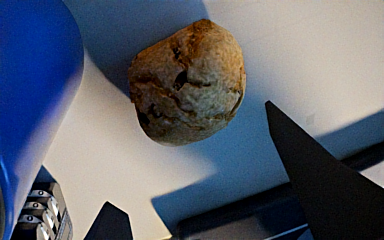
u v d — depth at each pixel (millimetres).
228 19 154
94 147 180
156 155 183
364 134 183
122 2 149
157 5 150
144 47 159
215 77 132
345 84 170
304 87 170
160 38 157
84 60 160
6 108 77
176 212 201
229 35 139
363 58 164
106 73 163
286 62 164
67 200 195
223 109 138
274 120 88
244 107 173
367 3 151
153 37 157
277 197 185
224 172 190
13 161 77
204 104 133
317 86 170
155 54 139
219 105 135
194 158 185
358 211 50
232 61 135
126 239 119
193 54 131
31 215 158
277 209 185
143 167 186
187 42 133
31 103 91
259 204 187
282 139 79
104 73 163
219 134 179
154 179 190
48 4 127
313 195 60
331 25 156
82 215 200
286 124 83
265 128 179
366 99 174
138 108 148
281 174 192
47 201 168
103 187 191
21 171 82
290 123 82
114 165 185
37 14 114
